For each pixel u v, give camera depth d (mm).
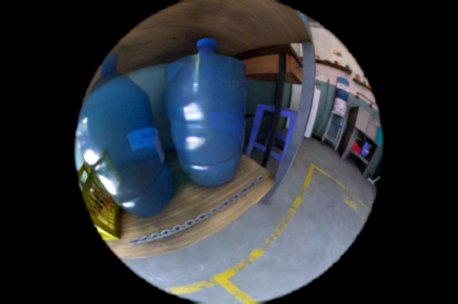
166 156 471
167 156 472
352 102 471
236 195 305
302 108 192
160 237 138
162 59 214
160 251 105
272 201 449
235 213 248
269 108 483
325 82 802
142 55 114
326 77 730
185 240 160
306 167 672
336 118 894
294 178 580
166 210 226
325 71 677
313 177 563
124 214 143
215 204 272
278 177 335
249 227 336
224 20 73
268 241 265
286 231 288
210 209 246
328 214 273
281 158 512
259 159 775
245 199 291
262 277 112
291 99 1204
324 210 309
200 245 252
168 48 151
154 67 259
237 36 145
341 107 619
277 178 340
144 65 188
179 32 89
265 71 349
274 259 180
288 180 570
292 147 257
